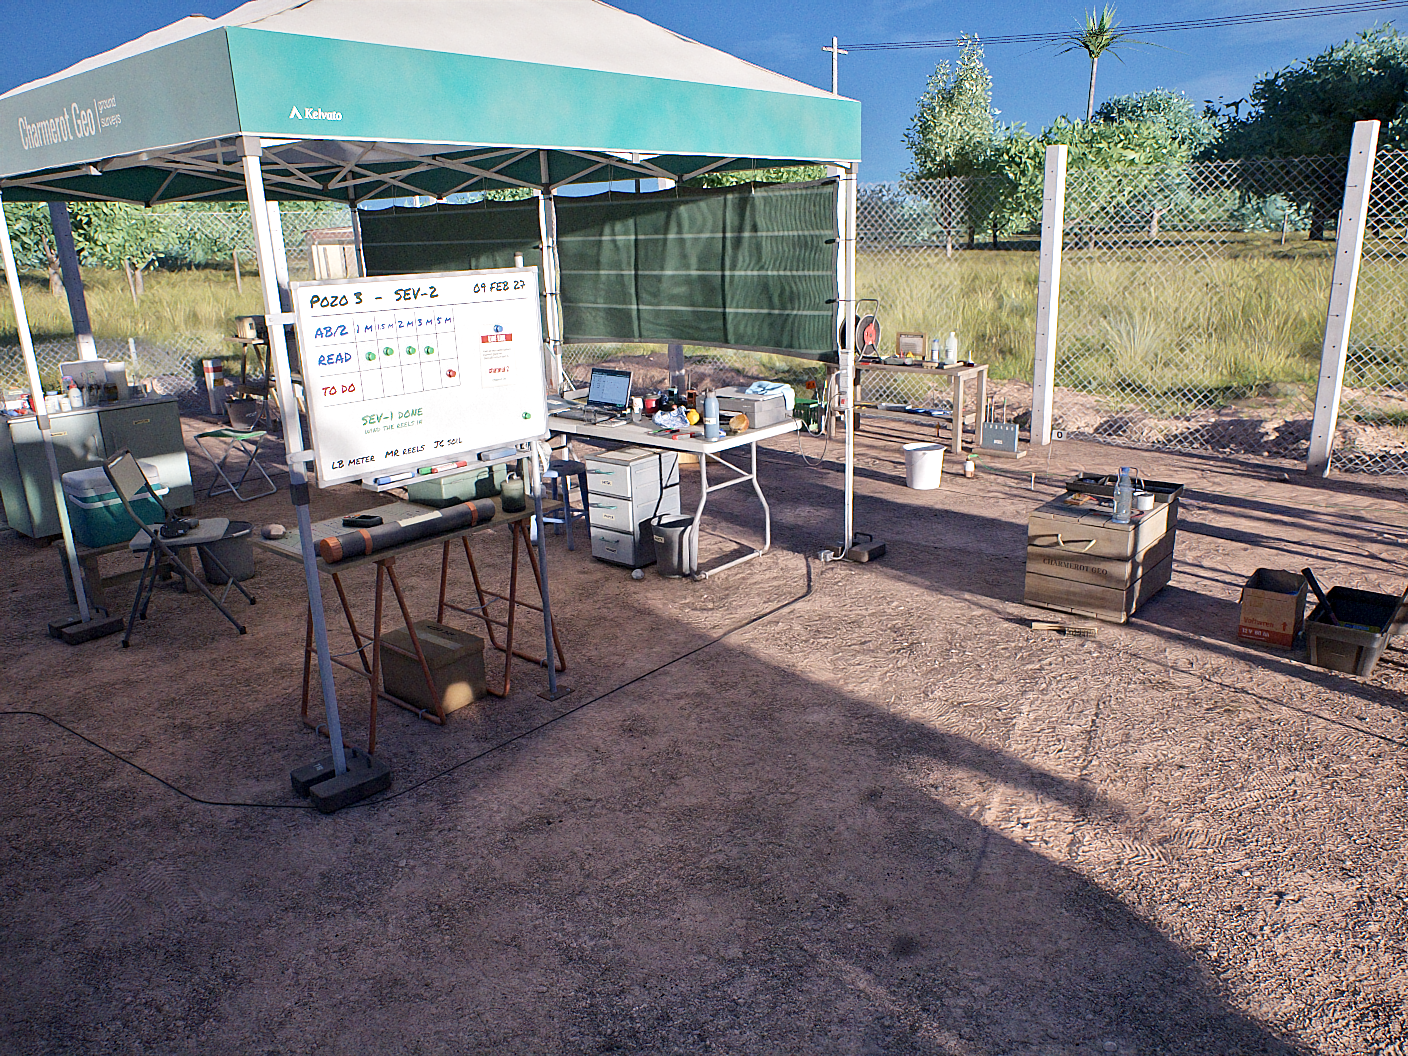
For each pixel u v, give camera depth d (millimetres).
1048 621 4509
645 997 2381
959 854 2877
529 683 4061
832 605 4783
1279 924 2553
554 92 3486
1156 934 2532
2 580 5545
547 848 2969
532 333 3578
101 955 2583
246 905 2759
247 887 2835
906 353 8411
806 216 5128
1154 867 2791
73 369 8182
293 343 11259
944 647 4270
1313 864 2782
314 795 3197
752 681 4013
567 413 5592
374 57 2981
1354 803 3060
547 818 3121
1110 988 2361
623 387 5565
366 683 4111
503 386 3521
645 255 5872
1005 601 4761
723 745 3525
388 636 3947
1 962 2569
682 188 5597
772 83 4541
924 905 2668
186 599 5149
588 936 2593
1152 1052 2177
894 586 5005
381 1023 2328
